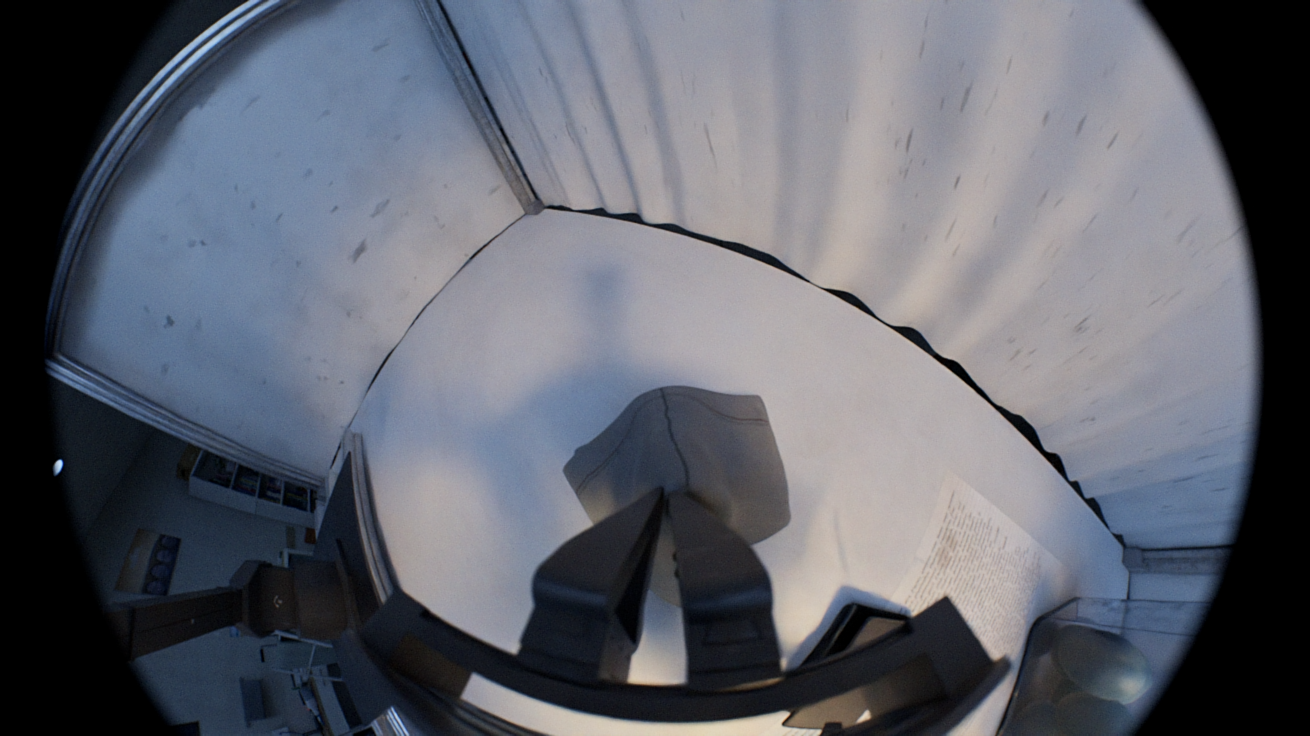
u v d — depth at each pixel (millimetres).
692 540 62
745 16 61
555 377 245
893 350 181
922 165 77
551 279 328
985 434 107
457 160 313
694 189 256
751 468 157
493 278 380
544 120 265
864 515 128
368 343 339
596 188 373
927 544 92
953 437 123
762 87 115
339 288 232
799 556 128
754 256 429
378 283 310
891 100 59
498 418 236
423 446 240
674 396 169
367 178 185
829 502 142
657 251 308
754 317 232
